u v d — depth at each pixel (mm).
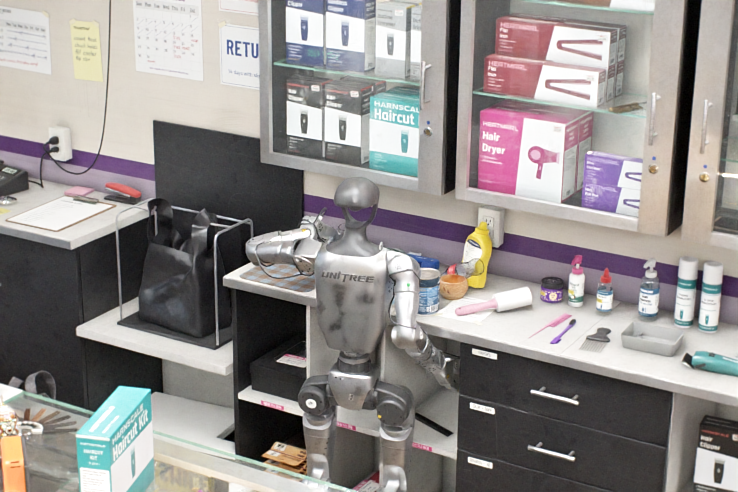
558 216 4046
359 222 4111
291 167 4461
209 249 4863
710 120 3746
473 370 4166
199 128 4958
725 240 3818
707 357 3870
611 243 4311
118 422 3058
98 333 4859
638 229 3935
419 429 4447
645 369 3896
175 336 4807
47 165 5383
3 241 4992
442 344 4668
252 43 4758
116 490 3057
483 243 4385
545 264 4443
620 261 4313
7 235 4974
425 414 4542
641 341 3987
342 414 4537
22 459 3158
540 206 4065
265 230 4938
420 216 4622
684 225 3864
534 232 4431
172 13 4888
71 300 4907
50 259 4902
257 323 4695
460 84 4083
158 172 5105
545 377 4050
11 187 5236
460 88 4087
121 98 5110
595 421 4010
